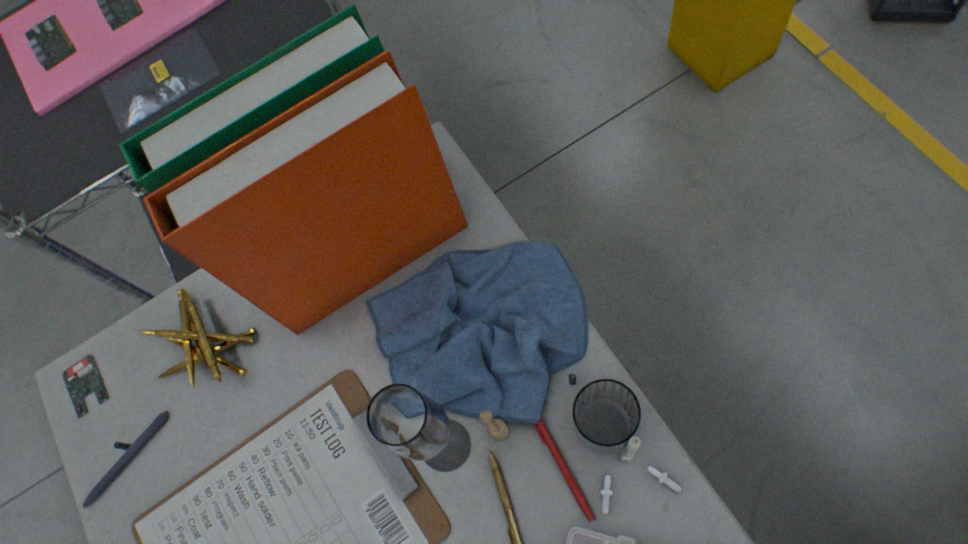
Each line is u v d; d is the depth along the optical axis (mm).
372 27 1998
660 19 1856
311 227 666
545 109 1800
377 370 800
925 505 1322
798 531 1338
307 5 1063
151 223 1606
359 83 602
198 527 757
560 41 1877
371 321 824
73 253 1087
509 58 1881
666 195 1655
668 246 1605
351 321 828
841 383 1432
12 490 1617
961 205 1537
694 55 1721
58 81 1066
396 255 809
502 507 721
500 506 722
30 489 1611
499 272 809
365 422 766
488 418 651
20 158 1033
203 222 572
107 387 843
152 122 1020
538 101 1813
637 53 1825
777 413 1428
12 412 1696
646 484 709
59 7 1132
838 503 1347
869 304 1485
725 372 1476
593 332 779
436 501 734
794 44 1764
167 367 842
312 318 818
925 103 1646
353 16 638
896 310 1471
